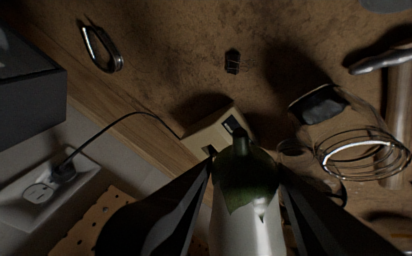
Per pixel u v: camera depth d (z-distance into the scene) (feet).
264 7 0.586
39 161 0.783
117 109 1.119
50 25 0.959
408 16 0.491
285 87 0.757
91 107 0.990
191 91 0.952
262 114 0.900
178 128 1.232
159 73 0.939
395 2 0.478
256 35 0.653
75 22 0.889
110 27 0.841
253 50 0.694
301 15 0.568
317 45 0.611
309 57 0.645
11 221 0.629
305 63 0.664
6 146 0.698
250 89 0.821
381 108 0.686
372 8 0.501
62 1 0.829
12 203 0.652
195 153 1.031
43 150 0.814
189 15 0.683
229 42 0.704
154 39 0.807
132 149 1.134
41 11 0.913
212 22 0.673
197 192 0.292
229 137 0.852
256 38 0.660
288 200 0.261
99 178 0.931
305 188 0.227
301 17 0.572
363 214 1.211
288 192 0.264
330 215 0.177
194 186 0.254
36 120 0.721
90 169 0.908
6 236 0.612
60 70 0.611
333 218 0.173
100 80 1.138
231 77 0.811
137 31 0.807
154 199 0.211
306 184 0.237
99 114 1.005
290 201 0.253
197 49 0.770
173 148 1.323
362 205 1.146
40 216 0.688
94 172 0.915
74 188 0.816
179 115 1.128
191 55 0.801
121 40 0.872
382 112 0.695
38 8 0.906
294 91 0.756
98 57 0.965
